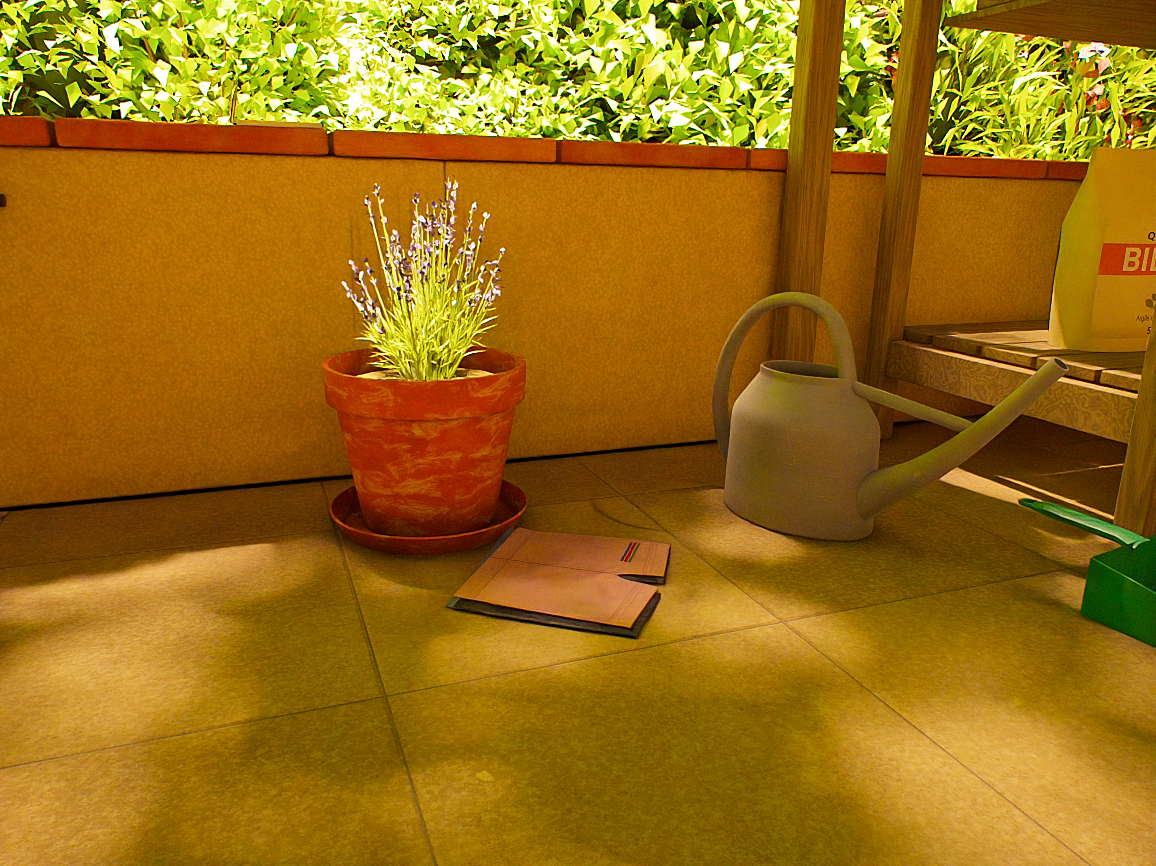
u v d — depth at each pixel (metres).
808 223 1.407
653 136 1.970
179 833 0.568
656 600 0.902
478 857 0.552
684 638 0.833
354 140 1.167
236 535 1.061
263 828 0.574
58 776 0.622
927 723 0.703
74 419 1.143
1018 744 0.677
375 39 1.743
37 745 0.656
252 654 0.790
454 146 1.217
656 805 0.602
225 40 1.490
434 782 0.622
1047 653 0.816
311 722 0.690
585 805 0.601
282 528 1.086
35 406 1.123
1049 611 0.900
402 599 0.902
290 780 0.621
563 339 1.367
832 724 0.699
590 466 1.360
